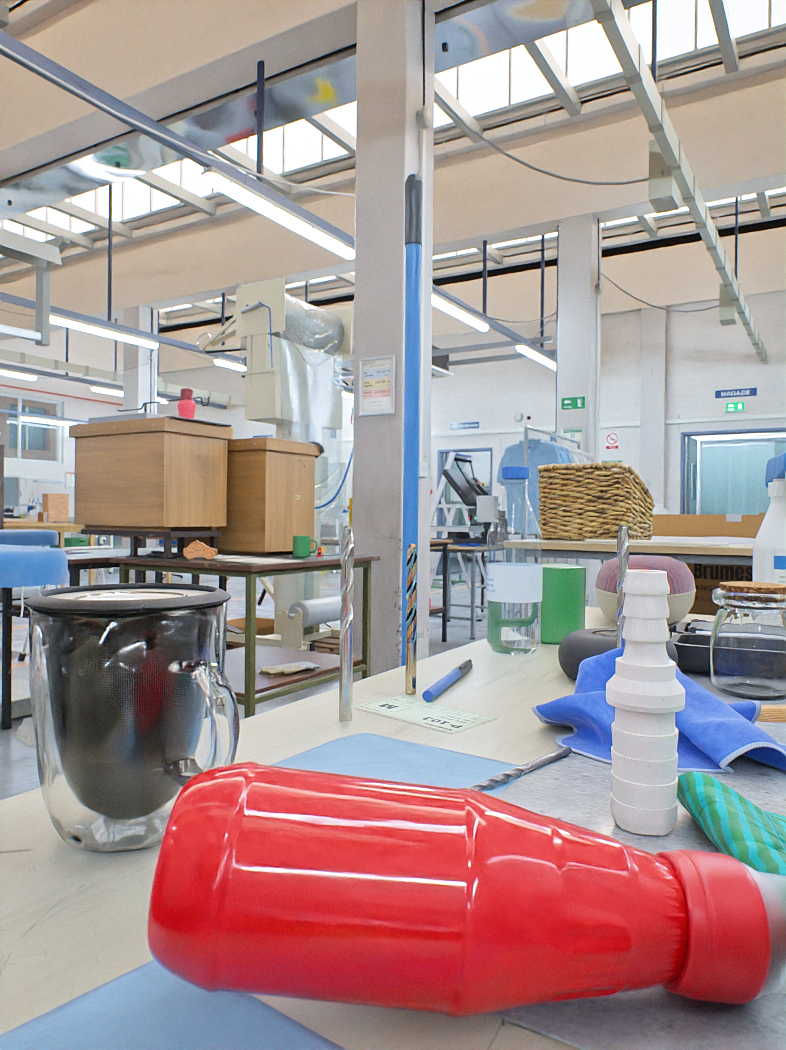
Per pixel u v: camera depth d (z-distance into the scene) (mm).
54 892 303
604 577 1074
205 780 229
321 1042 218
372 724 552
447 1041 219
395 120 4121
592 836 237
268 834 212
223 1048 215
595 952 214
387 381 4138
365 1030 224
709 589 3218
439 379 12206
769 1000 237
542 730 541
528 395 11407
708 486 14304
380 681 697
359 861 210
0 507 7724
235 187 4596
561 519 2500
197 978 208
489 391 11744
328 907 205
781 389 9619
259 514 3345
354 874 208
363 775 442
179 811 219
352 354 13103
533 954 209
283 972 205
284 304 4506
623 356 10664
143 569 3064
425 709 592
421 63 4235
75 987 242
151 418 3031
